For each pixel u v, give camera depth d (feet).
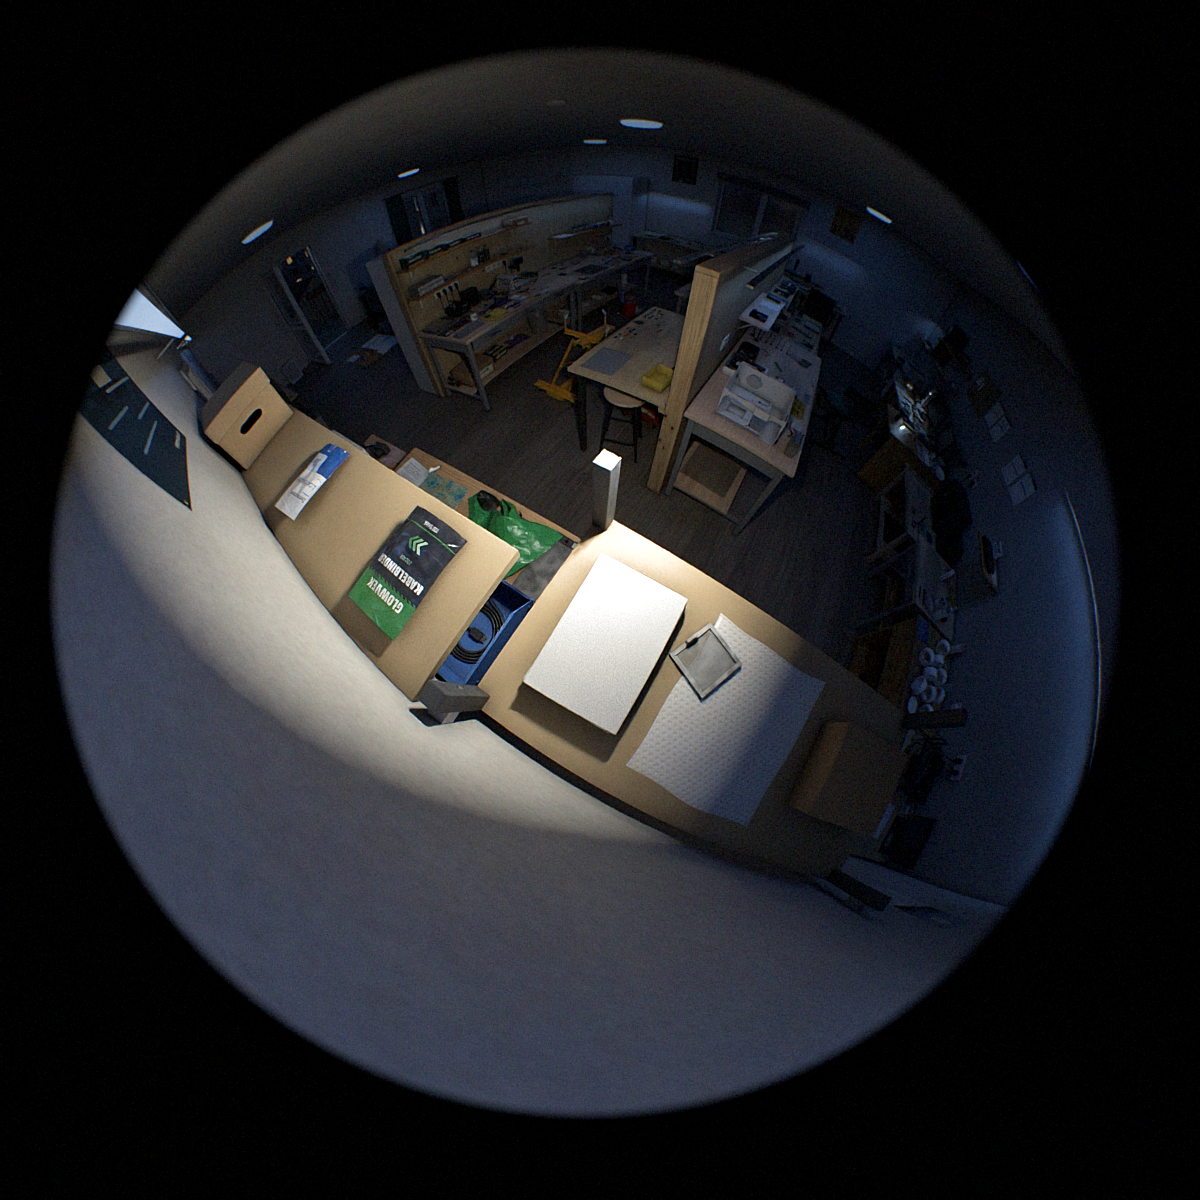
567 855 0.788
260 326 7.627
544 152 7.569
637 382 5.885
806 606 7.252
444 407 9.561
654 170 7.517
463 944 0.271
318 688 0.735
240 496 1.403
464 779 0.923
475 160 8.142
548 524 4.682
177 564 0.416
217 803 0.173
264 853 0.181
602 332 8.527
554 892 0.557
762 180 5.552
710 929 0.567
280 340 9.418
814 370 6.368
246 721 0.369
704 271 2.916
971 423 4.628
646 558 1.949
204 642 0.388
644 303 12.017
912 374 7.635
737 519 7.436
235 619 0.578
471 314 6.837
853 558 7.671
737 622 1.818
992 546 3.423
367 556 1.479
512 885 0.513
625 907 0.599
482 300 7.592
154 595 0.273
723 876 1.084
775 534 7.894
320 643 1.006
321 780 0.433
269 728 0.419
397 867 0.369
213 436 1.287
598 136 4.399
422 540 1.389
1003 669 2.476
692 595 1.874
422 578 1.367
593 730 1.645
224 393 1.358
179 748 0.167
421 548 1.377
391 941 0.201
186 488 0.660
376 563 1.374
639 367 6.068
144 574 0.256
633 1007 0.217
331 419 9.930
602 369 6.023
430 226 11.417
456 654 2.349
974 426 4.475
